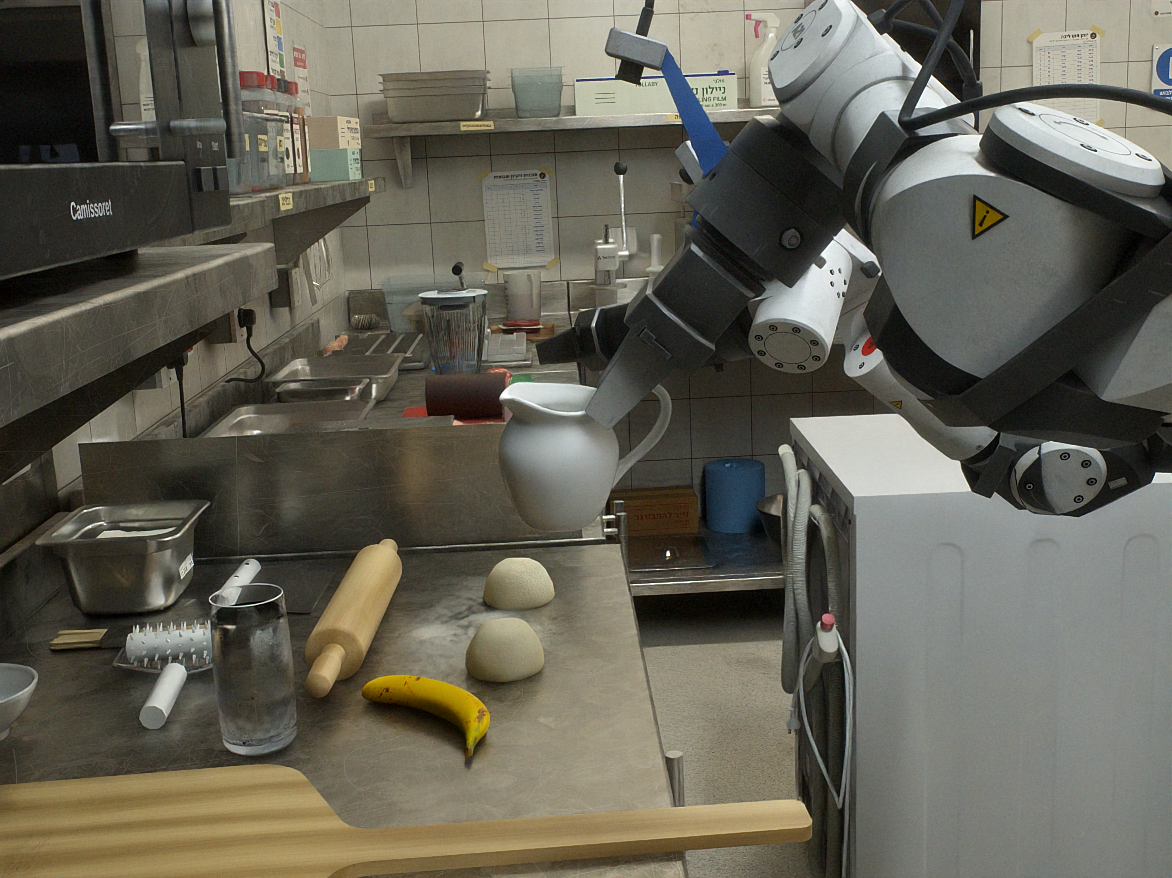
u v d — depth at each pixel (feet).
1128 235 1.876
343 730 3.959
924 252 1.962
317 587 5.278
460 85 12.897
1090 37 13.720
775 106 13.222
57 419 3.166
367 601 4.600
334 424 6.799
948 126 2.091
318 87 12.869
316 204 7.303
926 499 6.650
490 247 13.939
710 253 2.715
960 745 6.930
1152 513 6.683
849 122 2.359
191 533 5.304
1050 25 13.700
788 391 14.389
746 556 13.167
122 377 3.151
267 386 9.456
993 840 7.041
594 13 13.516
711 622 13.285
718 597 14.012
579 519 2.901
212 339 8.193
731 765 10.206
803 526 7.565
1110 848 7.063
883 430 8.107
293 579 5.354
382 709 4.098
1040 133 1.829
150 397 7.036
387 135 12.846
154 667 4.527
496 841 3.207
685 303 2.699
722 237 2.710
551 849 3.171
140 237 2.466
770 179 2.637
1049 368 1.889
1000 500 6.657
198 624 4.568
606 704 4.063
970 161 1.935
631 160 13.829
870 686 6.851
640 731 3.864
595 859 3.176
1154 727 6.922
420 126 12.839
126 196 2.395
